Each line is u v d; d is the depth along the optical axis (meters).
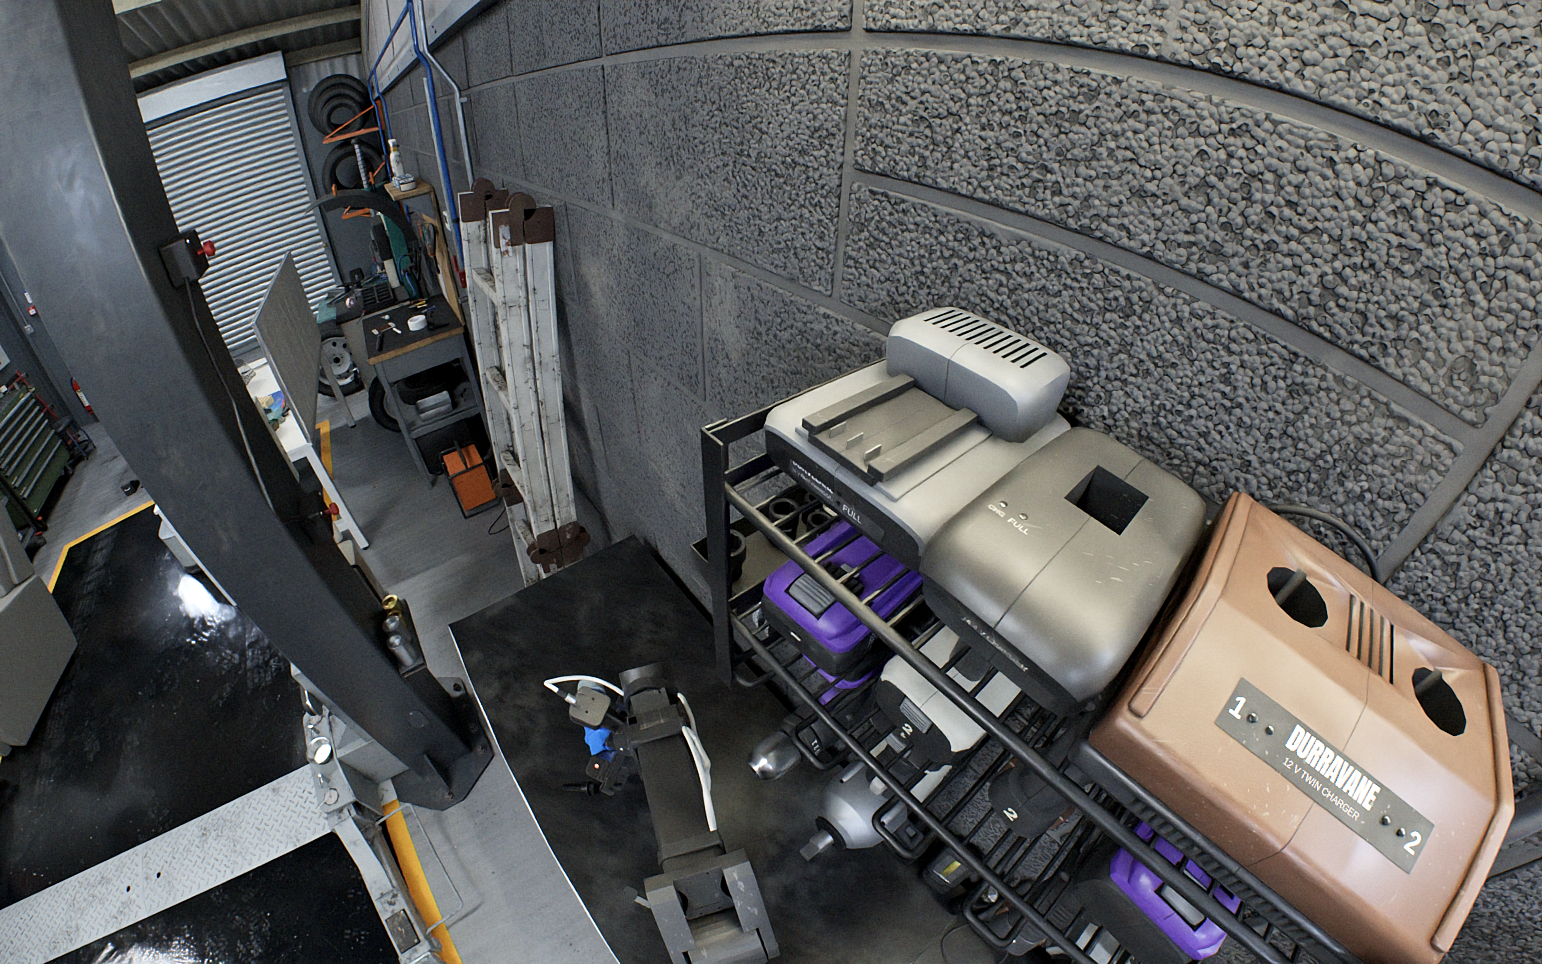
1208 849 0.134
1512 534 0.125
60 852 0.949
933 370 0.302
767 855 0.713
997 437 0.288
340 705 1.257
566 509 1.379
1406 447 0.168
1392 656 0.128
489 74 0.990
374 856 1.284
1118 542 0.187
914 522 0.241
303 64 3.612
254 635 2.006
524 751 0.823
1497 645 0.134
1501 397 0.121
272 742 1.626
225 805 1.368
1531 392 0.109
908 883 0.672
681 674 0.965
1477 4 0.073
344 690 1.246
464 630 1.008
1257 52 0.159
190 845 1.190
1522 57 0.068
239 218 3.875
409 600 2.283
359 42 3.796
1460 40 0.085
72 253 0.458
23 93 0.299
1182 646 0.156
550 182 0.914
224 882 1.147
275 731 1.666
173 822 1.243
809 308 0.508
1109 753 0.163
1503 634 0.131
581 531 1.483
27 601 1.385
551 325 1.093
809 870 0.694
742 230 0.539
